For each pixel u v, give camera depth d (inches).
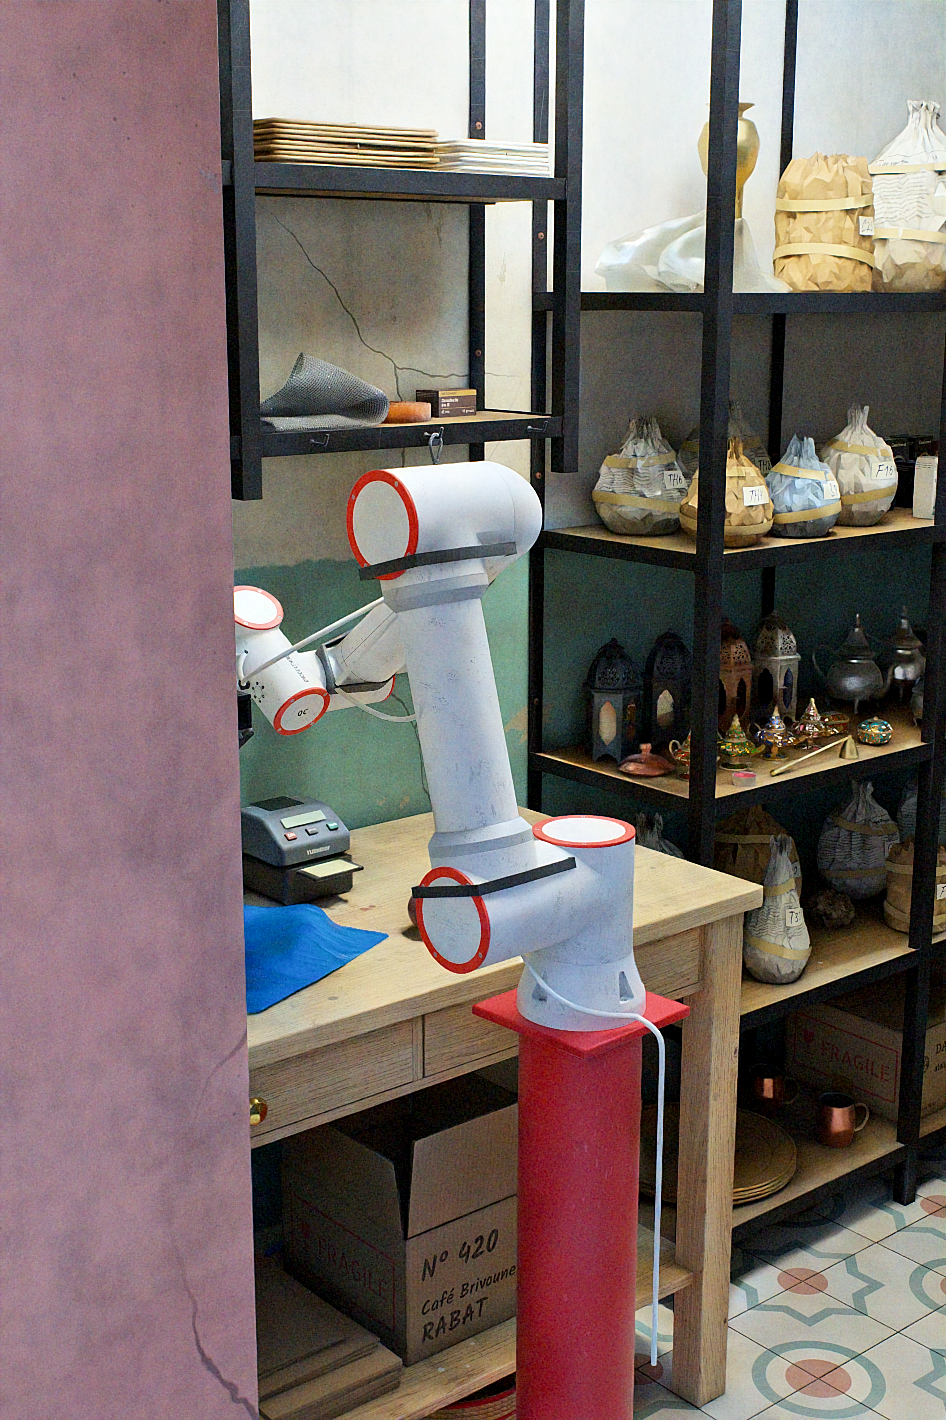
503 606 116.77
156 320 42.26
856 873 135.20
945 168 121.73
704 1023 102.25
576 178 102.75
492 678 76.09
